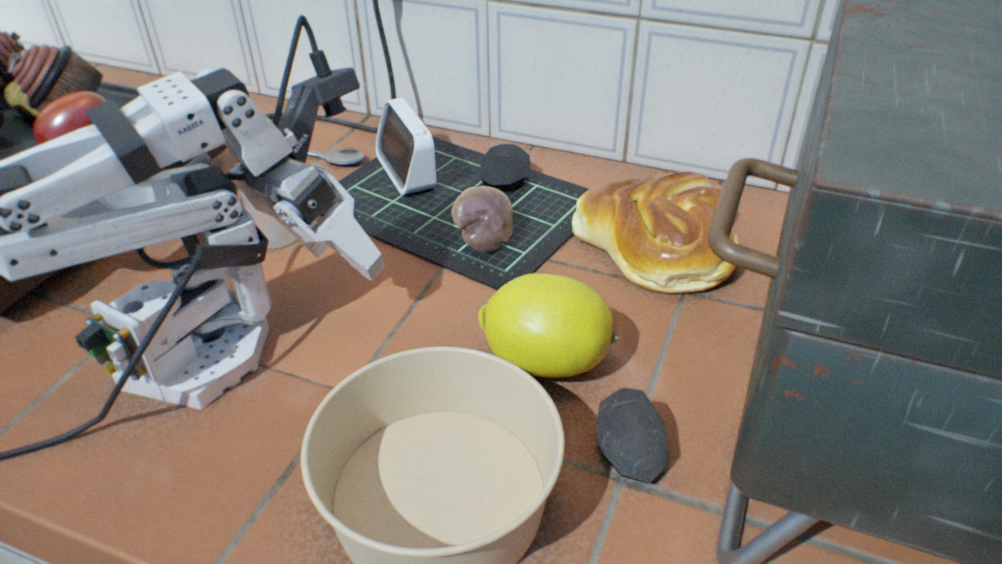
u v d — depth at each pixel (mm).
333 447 477
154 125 458
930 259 278
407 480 482
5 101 782
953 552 356
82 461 508
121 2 933
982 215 262
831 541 455
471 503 468
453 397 519
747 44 681
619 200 660
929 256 277
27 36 1032
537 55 764
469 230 666
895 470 341
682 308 619
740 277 649
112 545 459
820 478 361
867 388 321
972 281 277
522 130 822
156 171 467
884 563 444
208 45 920
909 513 353
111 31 967
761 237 693
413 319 612
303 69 886
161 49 953
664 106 745
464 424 517
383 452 499
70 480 496
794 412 343
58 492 489
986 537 344
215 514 474
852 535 458
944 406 312
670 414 532
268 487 489
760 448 365
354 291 641
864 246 284
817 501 370
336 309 623
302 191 531
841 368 320
